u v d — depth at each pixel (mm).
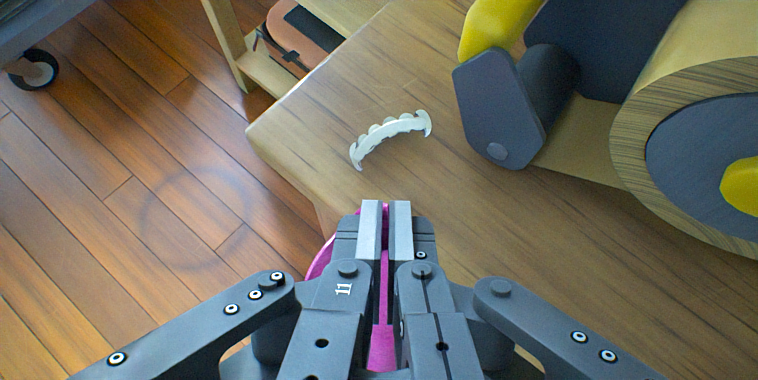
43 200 1027
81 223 1009
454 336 94
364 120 252
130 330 932
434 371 86
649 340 213
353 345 91
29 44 1000
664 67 156
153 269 975
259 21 1200
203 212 1020
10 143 1074
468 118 222
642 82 164
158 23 1195
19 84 1065
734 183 160
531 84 224
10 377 901
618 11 201
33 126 1090
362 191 238
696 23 158
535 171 242
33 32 990
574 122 240
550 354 99
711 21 151
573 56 234
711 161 167
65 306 948
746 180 156
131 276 970
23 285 962
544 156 235
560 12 218
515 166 232
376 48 268
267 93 1126
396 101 256
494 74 188
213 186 1041
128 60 1155
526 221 233
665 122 165
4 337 926
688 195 187
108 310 946
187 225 1010
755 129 148
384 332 247
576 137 235
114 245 993
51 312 944
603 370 94
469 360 88
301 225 1011
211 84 1133
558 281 222
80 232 1002
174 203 1026
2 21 1002
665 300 220
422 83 260
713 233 198
